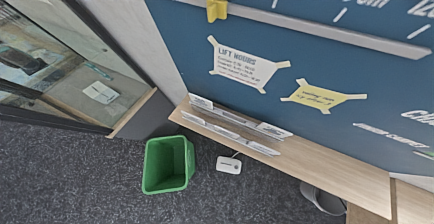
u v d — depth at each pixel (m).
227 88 0.414
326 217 1.086
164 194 1.161
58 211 1.107
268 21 0.177
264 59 0.246
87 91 0.635
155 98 0.804
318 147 0.501
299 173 0.460
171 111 1.076
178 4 0.220
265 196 1.153
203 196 1.154
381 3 0.125
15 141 1.379
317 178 0.453
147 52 0.449
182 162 1.280
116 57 0.556
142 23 0.321
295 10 0.159
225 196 1.154
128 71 0.675
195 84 0.494
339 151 0.483
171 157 1.252
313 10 0.152
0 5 0.578
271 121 0.502
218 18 0.212
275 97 0.345
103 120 0.653
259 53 0.239
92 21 0.374
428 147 0.270
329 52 0.186
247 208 1.114
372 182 0.447
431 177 0.391
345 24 0.151
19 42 0.843
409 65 0.160
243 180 1.210
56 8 0.387
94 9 0.354
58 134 1.413
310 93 0.274
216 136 0.521
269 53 0.230
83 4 0.355
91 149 1.340
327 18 0.153
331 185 0.443
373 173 0.460
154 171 0.914
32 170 1.252
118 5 0.300
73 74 0.791
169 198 1.148
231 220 1.078
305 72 0.234
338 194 0.432
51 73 0.758
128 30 0.376
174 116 0.561
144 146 1.353
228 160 1.092
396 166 0.401
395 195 0.481
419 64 0.155
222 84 0.404
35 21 0.587
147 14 0.286
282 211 1.105
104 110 0.679
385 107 0.228
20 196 1.156
